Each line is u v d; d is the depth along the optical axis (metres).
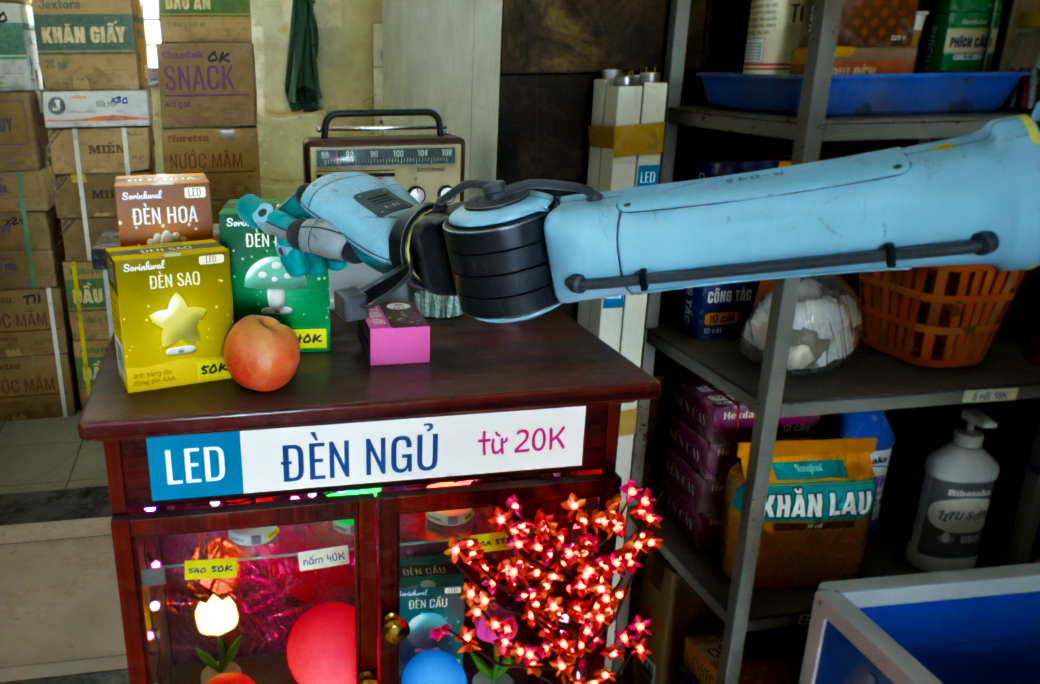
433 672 1.202
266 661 1.382
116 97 2.872
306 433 0.974
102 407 0.898
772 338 1.004
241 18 2.883
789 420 1.236
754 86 1.048
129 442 0.945
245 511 0.971
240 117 2.949
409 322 1.018
